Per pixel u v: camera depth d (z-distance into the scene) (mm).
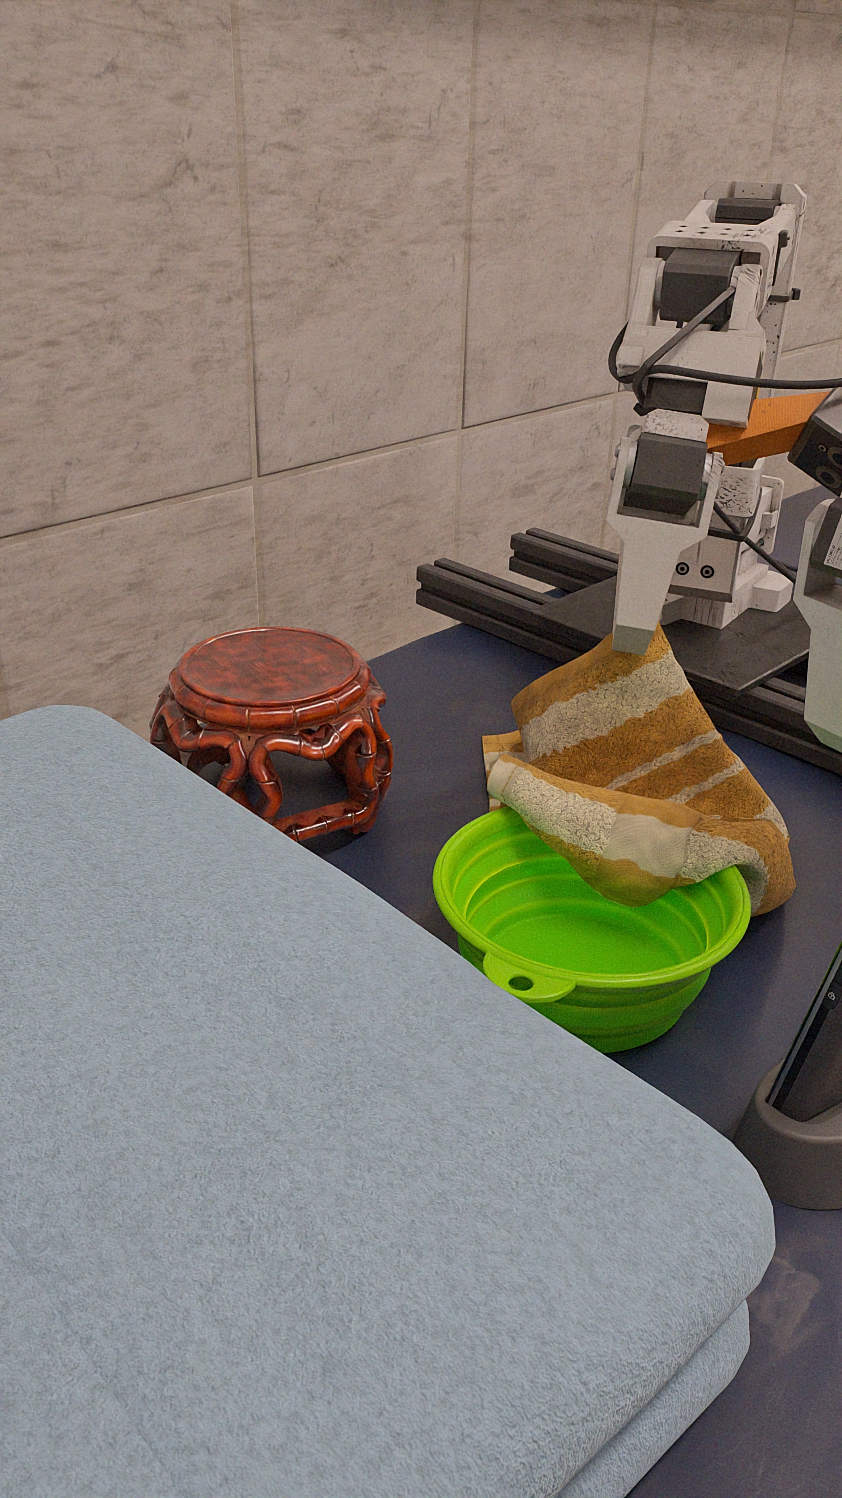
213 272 741
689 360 515
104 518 752
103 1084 344
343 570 913
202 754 646
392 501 923
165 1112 336
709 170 1052
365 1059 357
